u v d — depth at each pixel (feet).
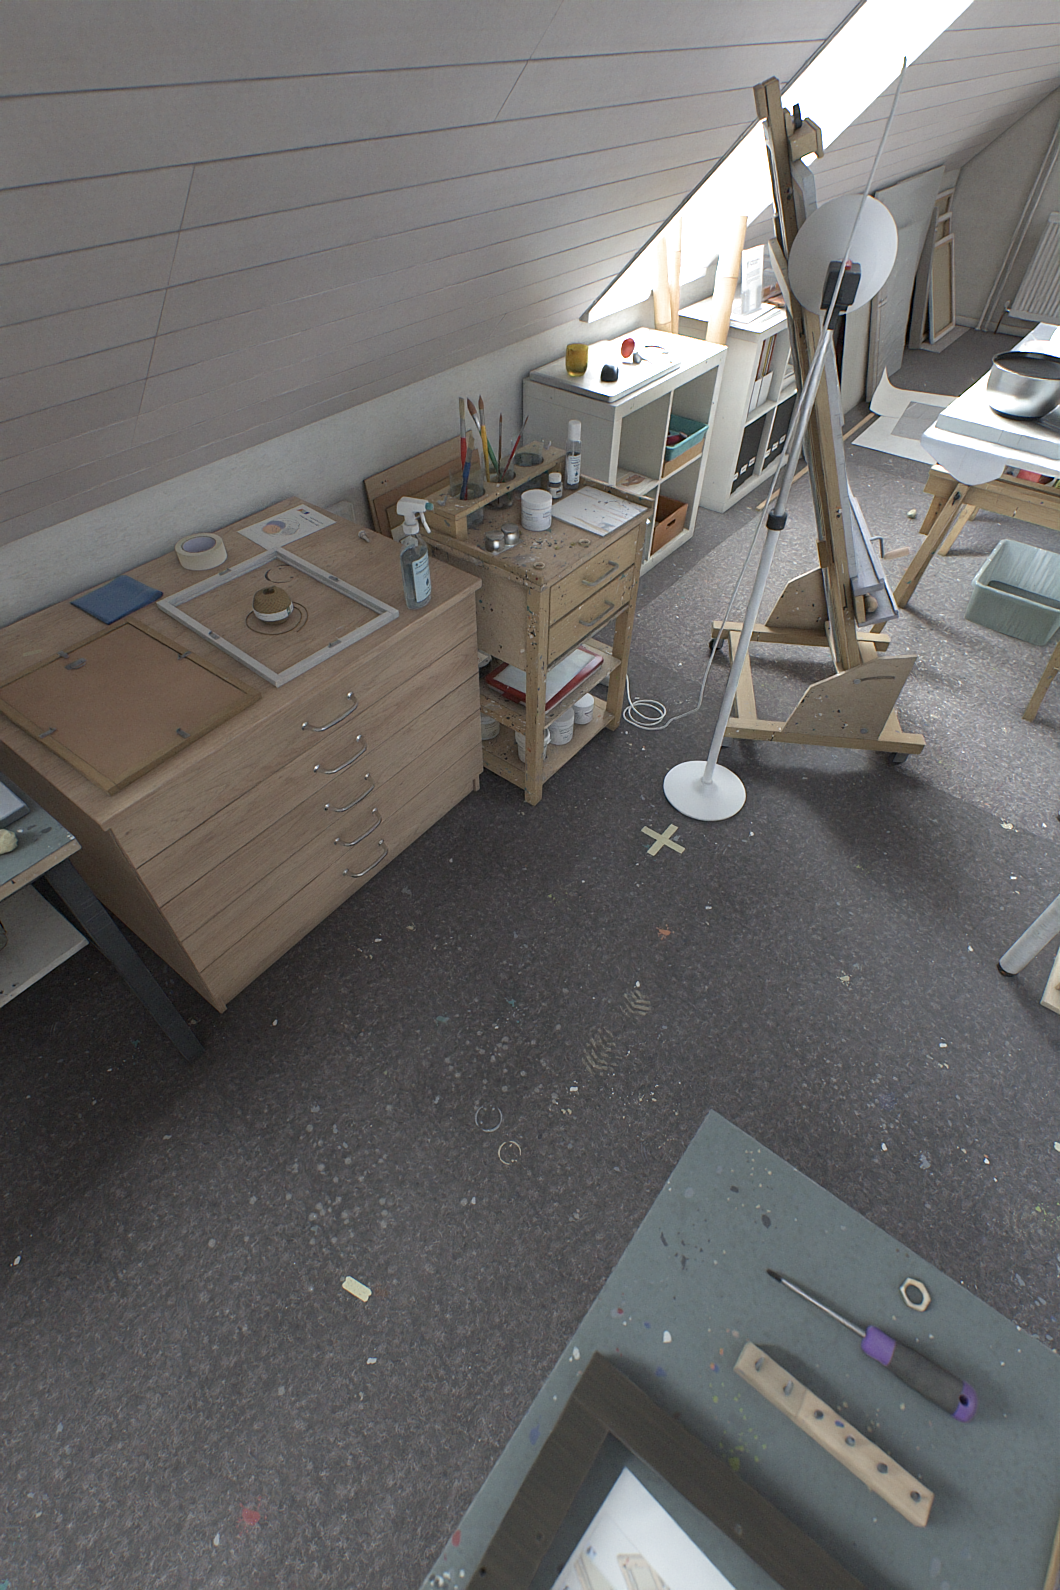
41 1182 5.192
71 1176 5.220
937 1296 2.574
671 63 5.043
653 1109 5.580
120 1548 3.987
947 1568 2.130
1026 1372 2.435
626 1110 5.573
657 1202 2.762
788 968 6.398
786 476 5.337
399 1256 4.916
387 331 6.015
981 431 7.569
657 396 8.716
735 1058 5.854
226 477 6.340
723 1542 2.160
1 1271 4.832
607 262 7.842
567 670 7.369
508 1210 5.109
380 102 3.660
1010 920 6.757
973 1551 2.154
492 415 8.587
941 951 6.530
